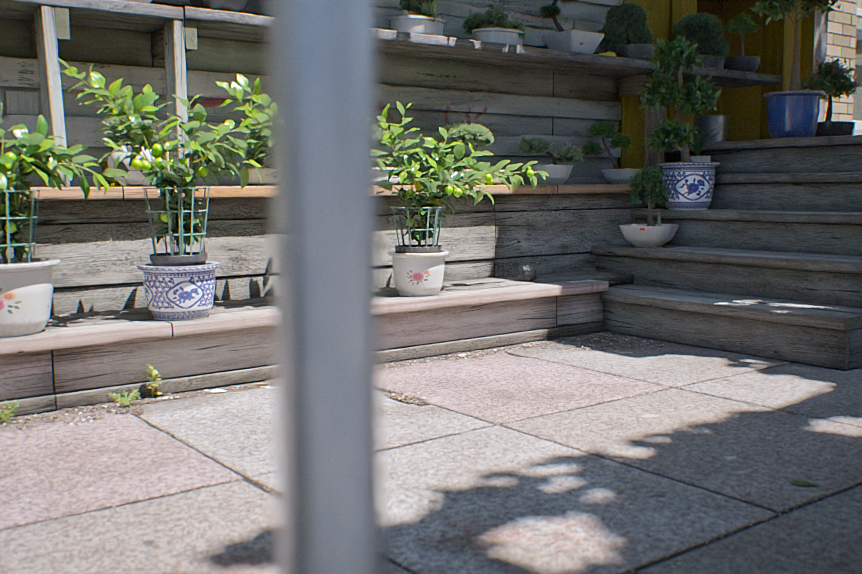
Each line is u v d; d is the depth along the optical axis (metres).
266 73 3.363
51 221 2.682
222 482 1.804
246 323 2.634
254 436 2.130
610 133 4.223
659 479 1.802
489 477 1.818
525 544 1.478
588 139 4.361
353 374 0.318
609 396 2.512
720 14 6.153
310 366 0.315
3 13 2.722
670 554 1.442
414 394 2.550
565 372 2.835
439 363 2.991
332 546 0.321
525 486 1.763
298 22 0.303
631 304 3.491
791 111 4.177
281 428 0.325
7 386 2.309
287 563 0.329
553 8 4.001
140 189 2.777
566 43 3.962
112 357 2.461
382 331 2.982
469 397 2.510
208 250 2.974
